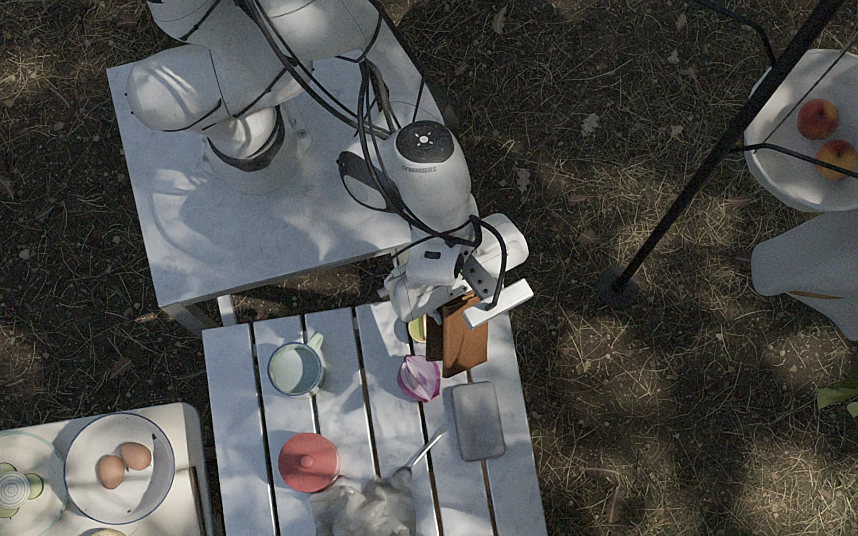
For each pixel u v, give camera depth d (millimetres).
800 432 2640
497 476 1845
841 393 1042
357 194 1486
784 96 2042
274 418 1863
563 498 2605
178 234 1901
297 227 1904
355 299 2703
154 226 1904
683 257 2725
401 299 1537
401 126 1474
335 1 1321
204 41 1485
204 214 1908
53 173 2766
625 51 2834
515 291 1460
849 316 2278
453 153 1397
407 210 1357
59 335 2684
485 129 2790
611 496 2603
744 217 2746
